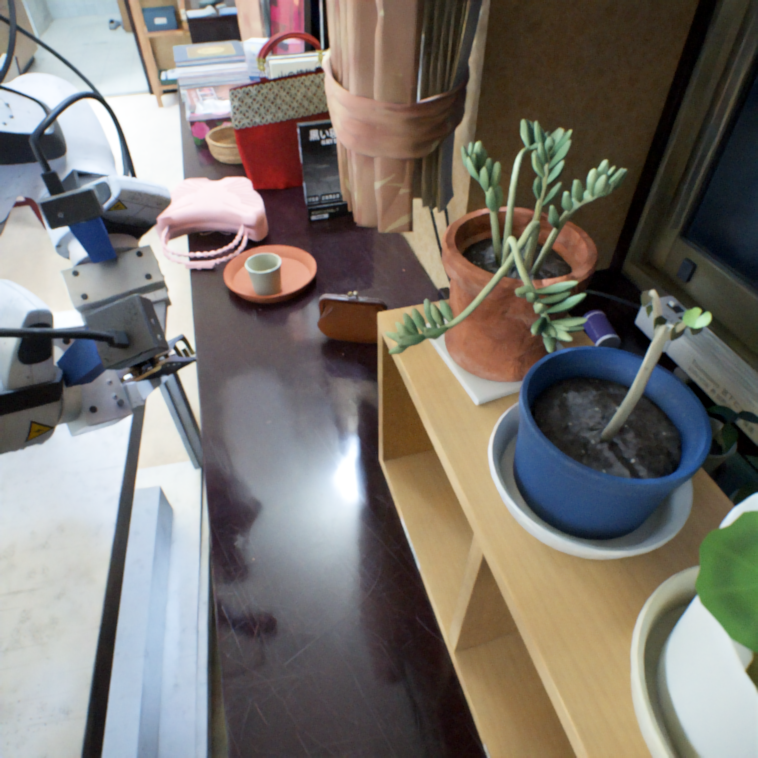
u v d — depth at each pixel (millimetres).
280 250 966
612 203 799
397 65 470
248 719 457
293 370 766
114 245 516
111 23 5534
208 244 1010
